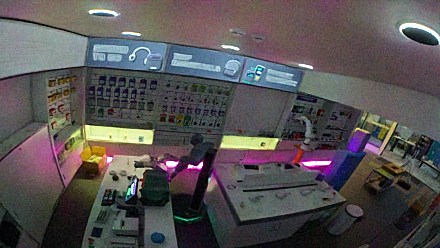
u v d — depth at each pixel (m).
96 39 2.349
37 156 1.527
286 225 1.716
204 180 1.970
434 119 1.096
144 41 2.536
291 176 2.100
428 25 0.222
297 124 4.260
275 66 3.157
